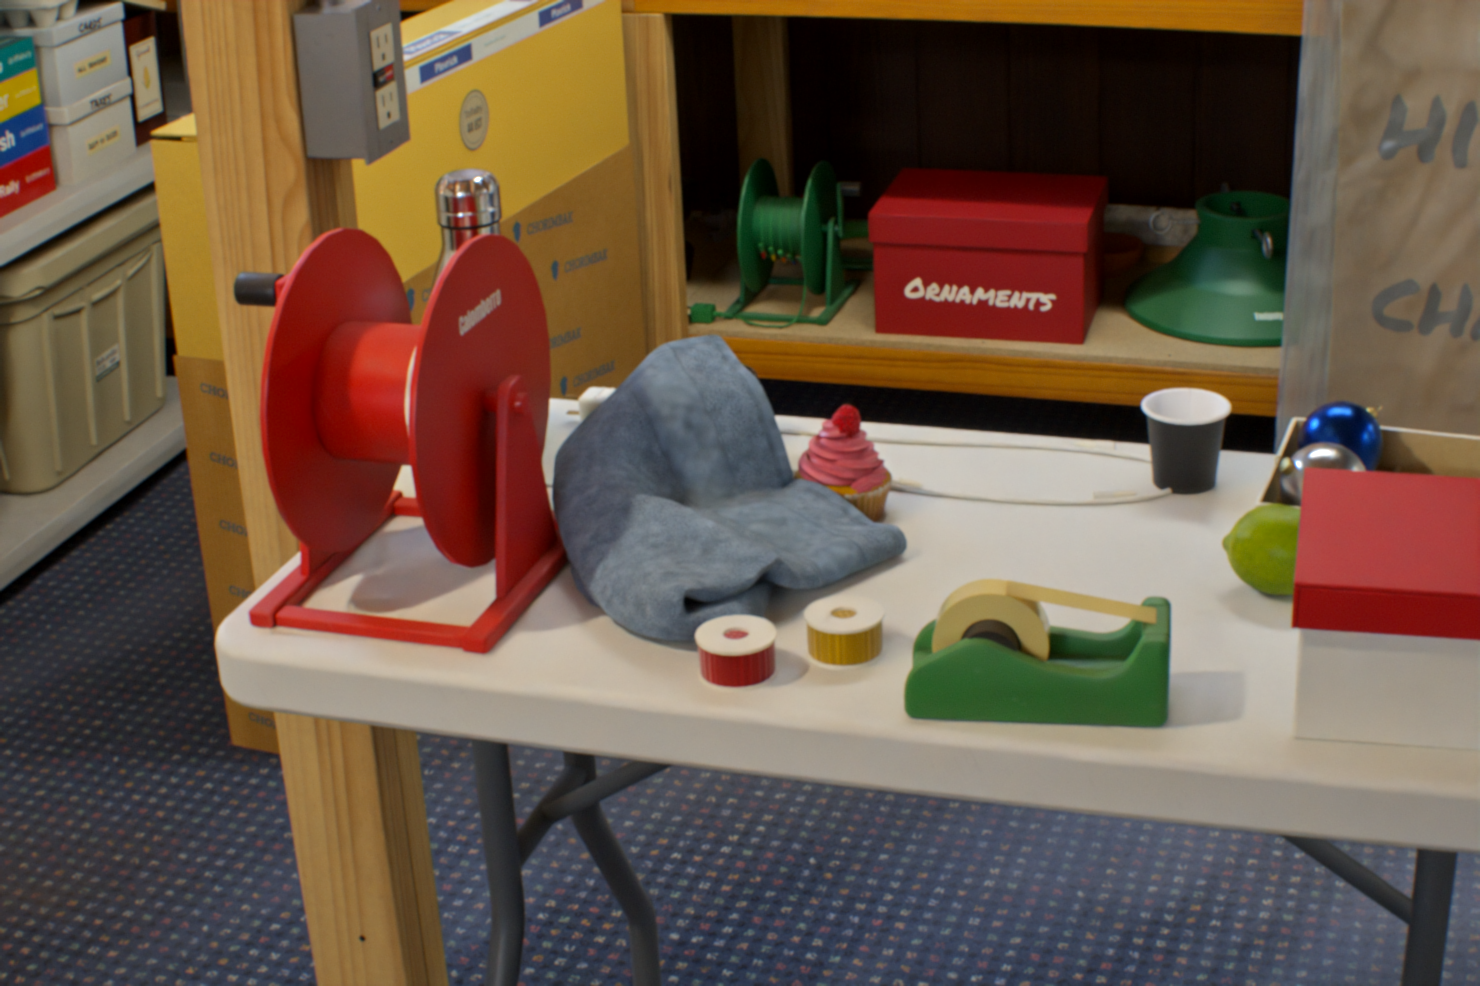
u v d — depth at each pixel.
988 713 1.296
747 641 1.348
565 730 1.368
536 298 1.510
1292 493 1.477
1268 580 1.405
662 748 1.352
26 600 3.220
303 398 1.423
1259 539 1.401
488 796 1.582
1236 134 4.421
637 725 1.351
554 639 1.418
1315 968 2.283
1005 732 1.288
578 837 2.590
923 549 1.514
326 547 1.469
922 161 4.644
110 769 2.766
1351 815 1.231
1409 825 1.223
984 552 1.506
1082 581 1.460
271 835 2.614
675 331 3.532
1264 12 3.065
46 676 3.000
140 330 3.567
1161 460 1.573
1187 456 1.561
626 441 1.515
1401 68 2.705
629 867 1.840
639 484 1.491
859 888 2.470
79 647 3.076
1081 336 3.413
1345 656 1.236
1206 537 1.511
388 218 2.774
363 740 1.813
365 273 1.490
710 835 2.583
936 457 1.655
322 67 1.595
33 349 3.274
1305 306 3.414
